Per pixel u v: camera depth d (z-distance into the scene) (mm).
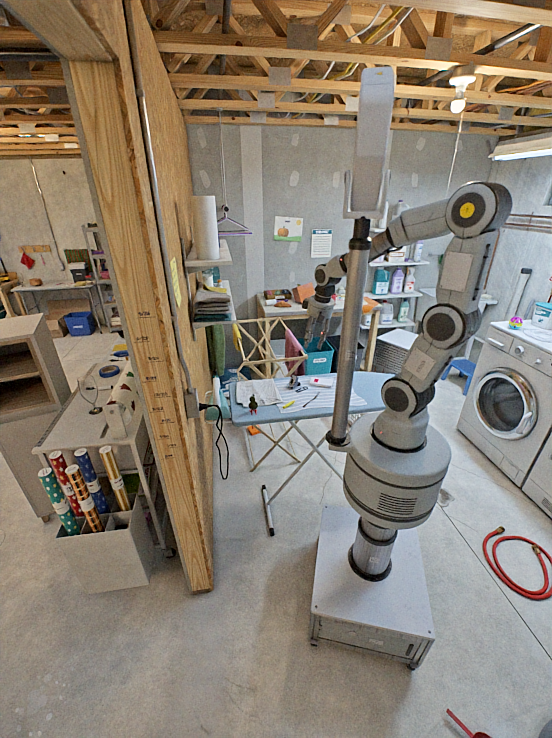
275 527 1967
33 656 1387
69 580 1683
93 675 1333
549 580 1659
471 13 1000
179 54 1578
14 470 1761
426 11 1638
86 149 713
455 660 1372
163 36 1196
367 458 1036
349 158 2920
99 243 4609
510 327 2201
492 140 3041
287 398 1642
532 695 1259
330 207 3096
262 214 3025
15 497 2161
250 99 2593
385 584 1365
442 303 832
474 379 2515
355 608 1284
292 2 1551
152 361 984
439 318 833
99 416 1513
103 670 1349
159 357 982
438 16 1347
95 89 667
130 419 1413
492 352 2318
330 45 1292
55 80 1545
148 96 960
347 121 2646
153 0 1467
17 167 4028
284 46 1271
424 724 1197
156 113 1093
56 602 1586
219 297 1605
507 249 3080
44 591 1632
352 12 1606
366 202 787
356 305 875
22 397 1726
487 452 2445
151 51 1077
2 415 1615
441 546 1844
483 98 1888
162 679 1326
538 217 2649
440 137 2957
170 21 1209
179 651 1414
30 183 4132
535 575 1684
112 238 808
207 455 2024
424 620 1241
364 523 1308
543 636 1439
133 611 1556
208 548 1580
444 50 1360
